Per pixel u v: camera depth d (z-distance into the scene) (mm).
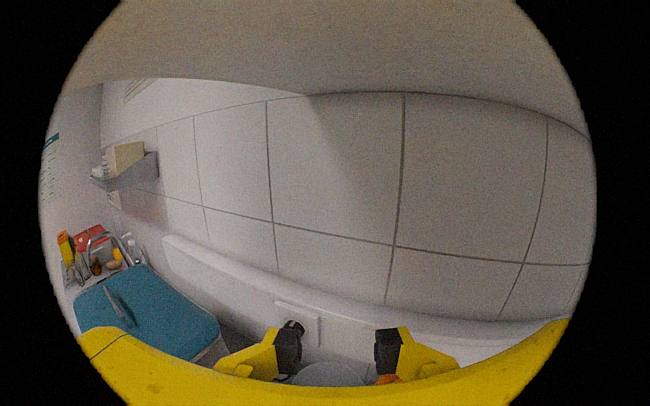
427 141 245
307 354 470
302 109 305
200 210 483
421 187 264
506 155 202
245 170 383
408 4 53
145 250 809
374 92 257
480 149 217
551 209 180
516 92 126
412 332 272
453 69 122
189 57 97
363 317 312
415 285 302
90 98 773
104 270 738
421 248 284
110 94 732
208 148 414
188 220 523
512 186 207
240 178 394
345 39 96
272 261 417
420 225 277
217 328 291
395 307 327
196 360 238
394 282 316
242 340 550
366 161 287
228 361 65
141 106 542
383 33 84
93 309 230
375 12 64
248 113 348
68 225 750
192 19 56
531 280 211
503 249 229
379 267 321
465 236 252
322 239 351
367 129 274
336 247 344
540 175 182
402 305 320
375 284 332
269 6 59
